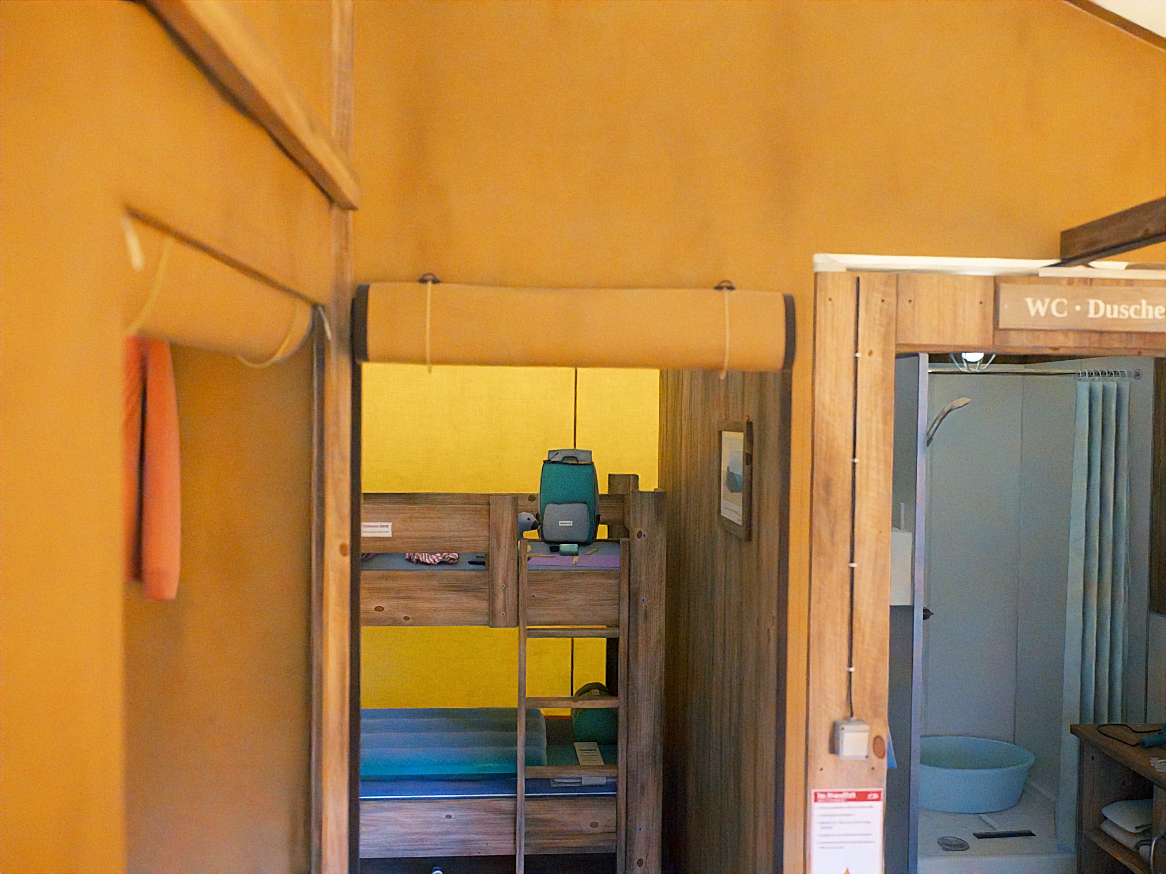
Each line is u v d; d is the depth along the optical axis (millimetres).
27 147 696
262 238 1303
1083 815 3071
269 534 1796
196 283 1122
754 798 2368
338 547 1771
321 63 1587
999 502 4284
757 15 1851
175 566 1644
